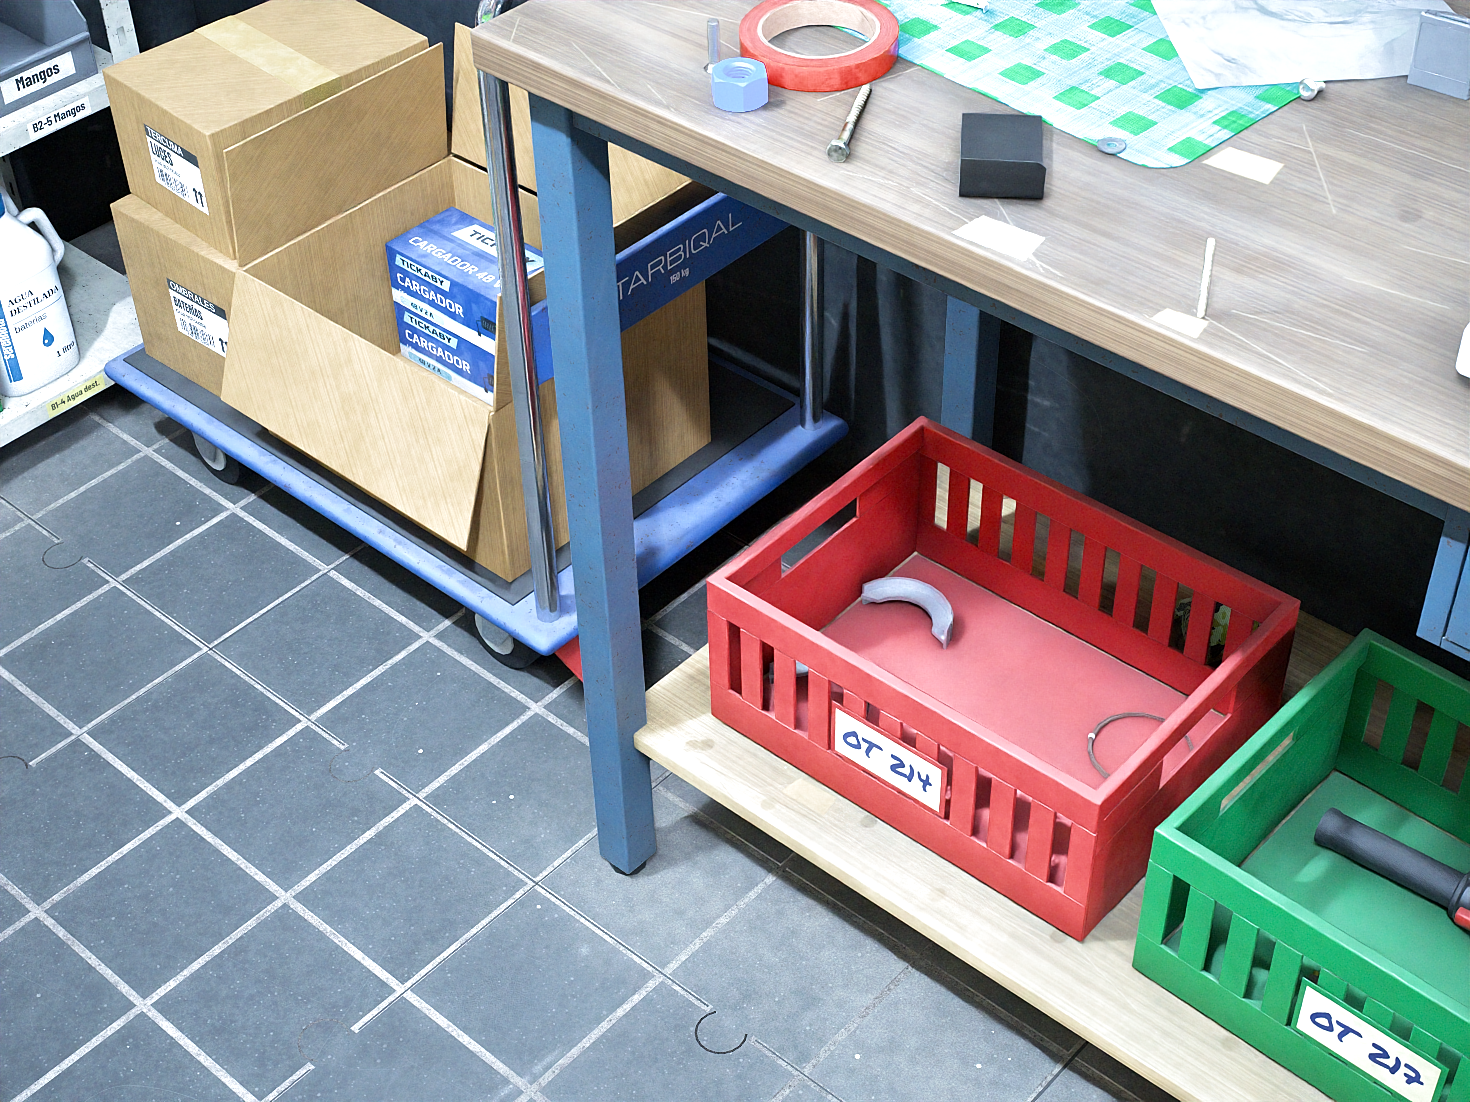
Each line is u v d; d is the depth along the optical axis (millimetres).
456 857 2055
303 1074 1870
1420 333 1169
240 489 2490
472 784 2127
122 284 2661
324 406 2139
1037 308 1233
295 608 2331
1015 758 1651
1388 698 1927
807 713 1920
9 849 2074
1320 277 1213
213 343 2315
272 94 2179
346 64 2224
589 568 1779
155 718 2207
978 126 1332
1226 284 1209
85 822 2099
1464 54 1346
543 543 2021
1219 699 1723
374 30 2280
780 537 1857
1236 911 1570
